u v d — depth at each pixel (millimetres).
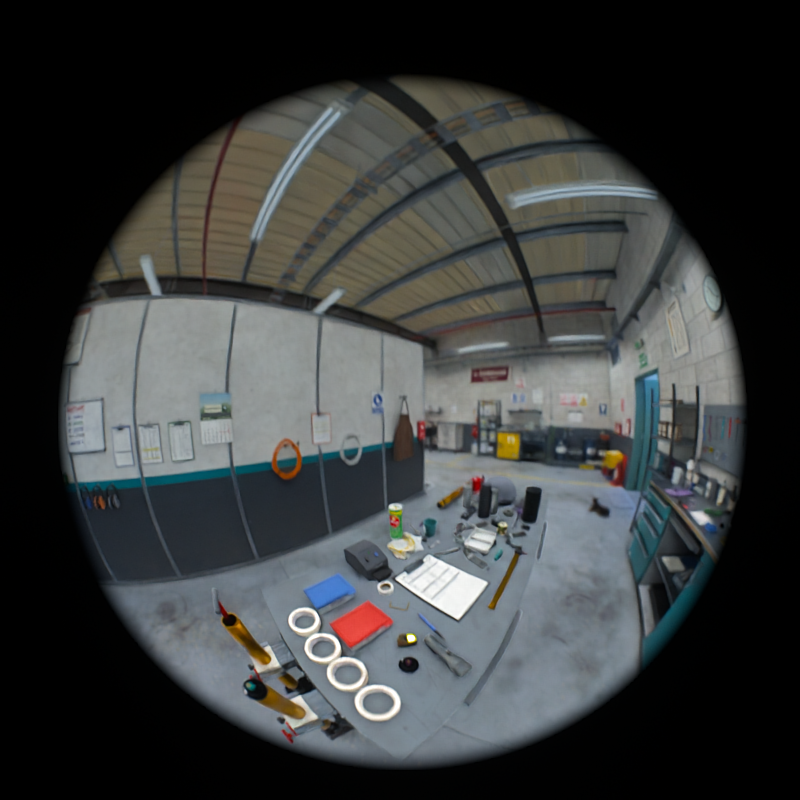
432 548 847
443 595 547
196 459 1106
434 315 5337
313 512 1973
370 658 300
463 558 752
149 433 755
